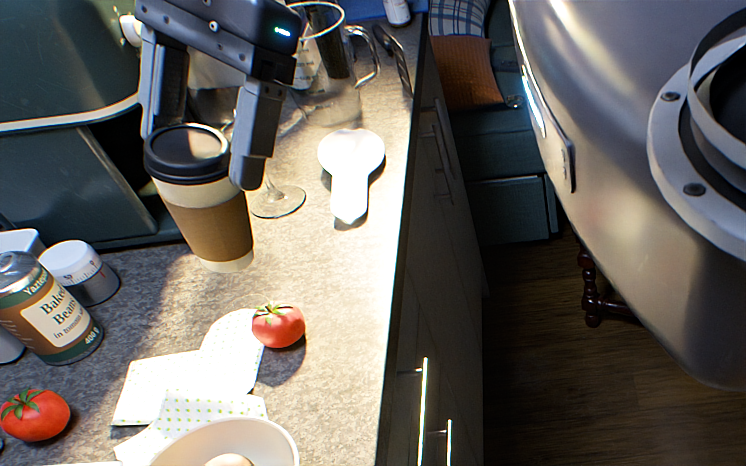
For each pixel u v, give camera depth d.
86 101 0.691
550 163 0.266
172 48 0.469
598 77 0.199
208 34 0.439
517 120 1.882
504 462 1.707
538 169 1.962
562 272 2.137
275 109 0.480
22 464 0.653
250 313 0.762
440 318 1.191
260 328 0.696
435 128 1.152
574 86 0.207
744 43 0.195
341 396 0.683
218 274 0.813
